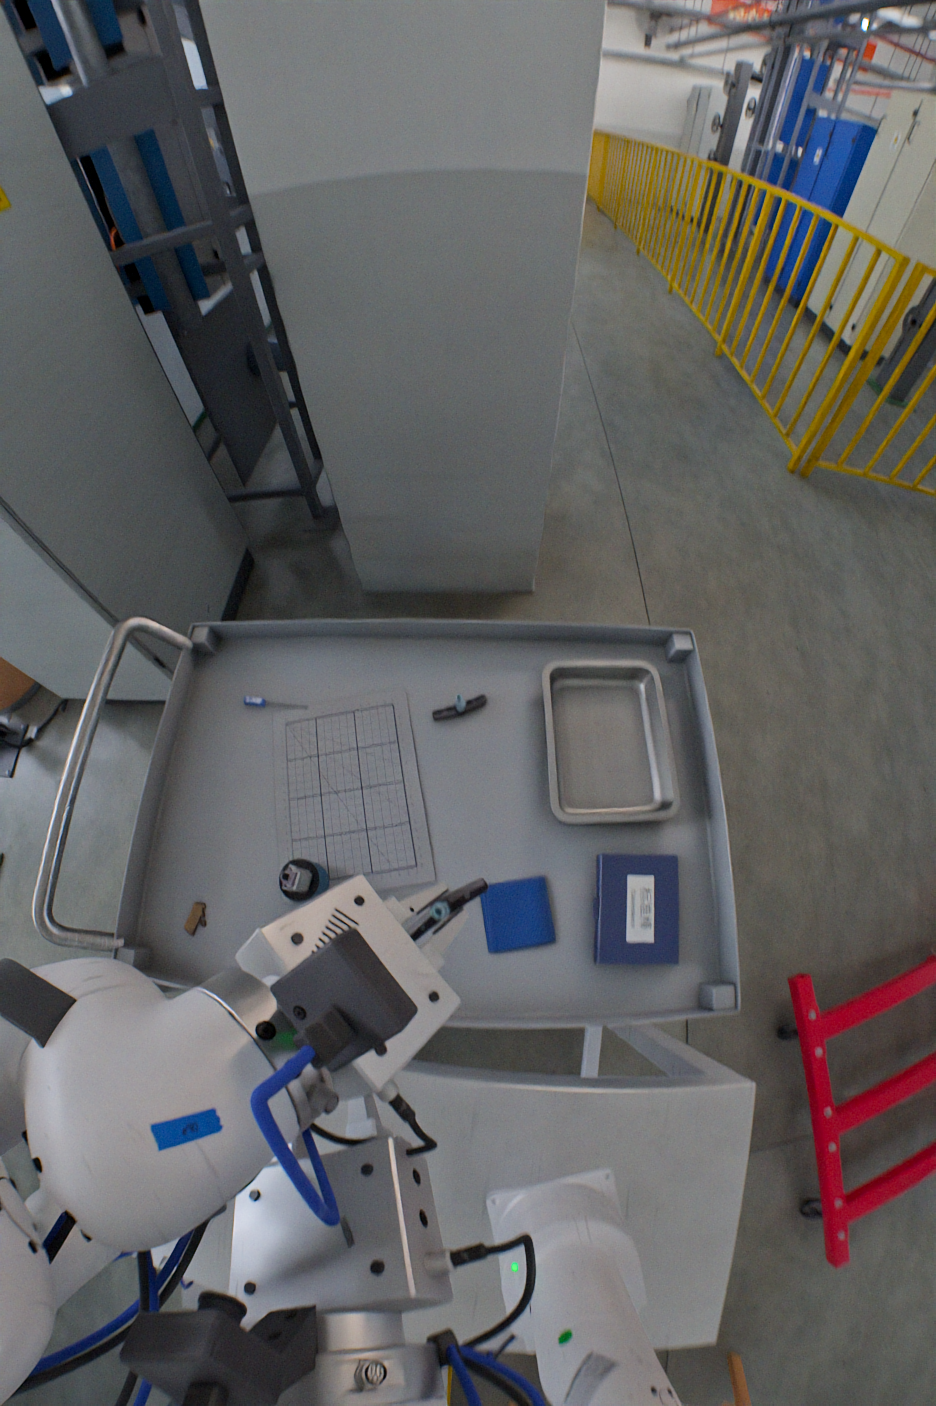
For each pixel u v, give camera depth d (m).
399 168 0.517
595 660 0.610
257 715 0.585
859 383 1.423
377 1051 0.181
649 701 0.572
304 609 1.596
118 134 0.534
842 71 1.736
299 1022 0.131
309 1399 0.068
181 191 0.808
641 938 0.447
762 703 1.414
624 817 0.494
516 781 0.545
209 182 0.680
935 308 1.043
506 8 0.294
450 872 0.502
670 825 0.517
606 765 0.549
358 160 0.501
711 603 1.584
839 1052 0.950
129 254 0.796
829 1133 0.765
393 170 0.520
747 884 1.179
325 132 0.453
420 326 0.796
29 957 1.078
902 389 2.341
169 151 0.702
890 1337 0.513
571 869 0.501
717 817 0.495
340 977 0.129
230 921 0.477
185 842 0.515
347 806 0.533
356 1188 0.152
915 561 1.715
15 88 0.299
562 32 0.319
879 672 1.459
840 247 2.350
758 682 1.447
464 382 0.916
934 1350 0.455
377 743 0.565
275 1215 0.144
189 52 2.883
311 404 0.959
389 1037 0.124
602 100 3.801
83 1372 0.497
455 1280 0.293
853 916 1.113
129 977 0.156
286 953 0.193
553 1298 0.205
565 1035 1.038
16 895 1.160
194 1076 0.120
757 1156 0.852
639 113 3.892
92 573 0.869
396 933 0.239
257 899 0.489
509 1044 1.033
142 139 0.607
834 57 1.726
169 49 0.402
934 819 1.215
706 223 4.299
